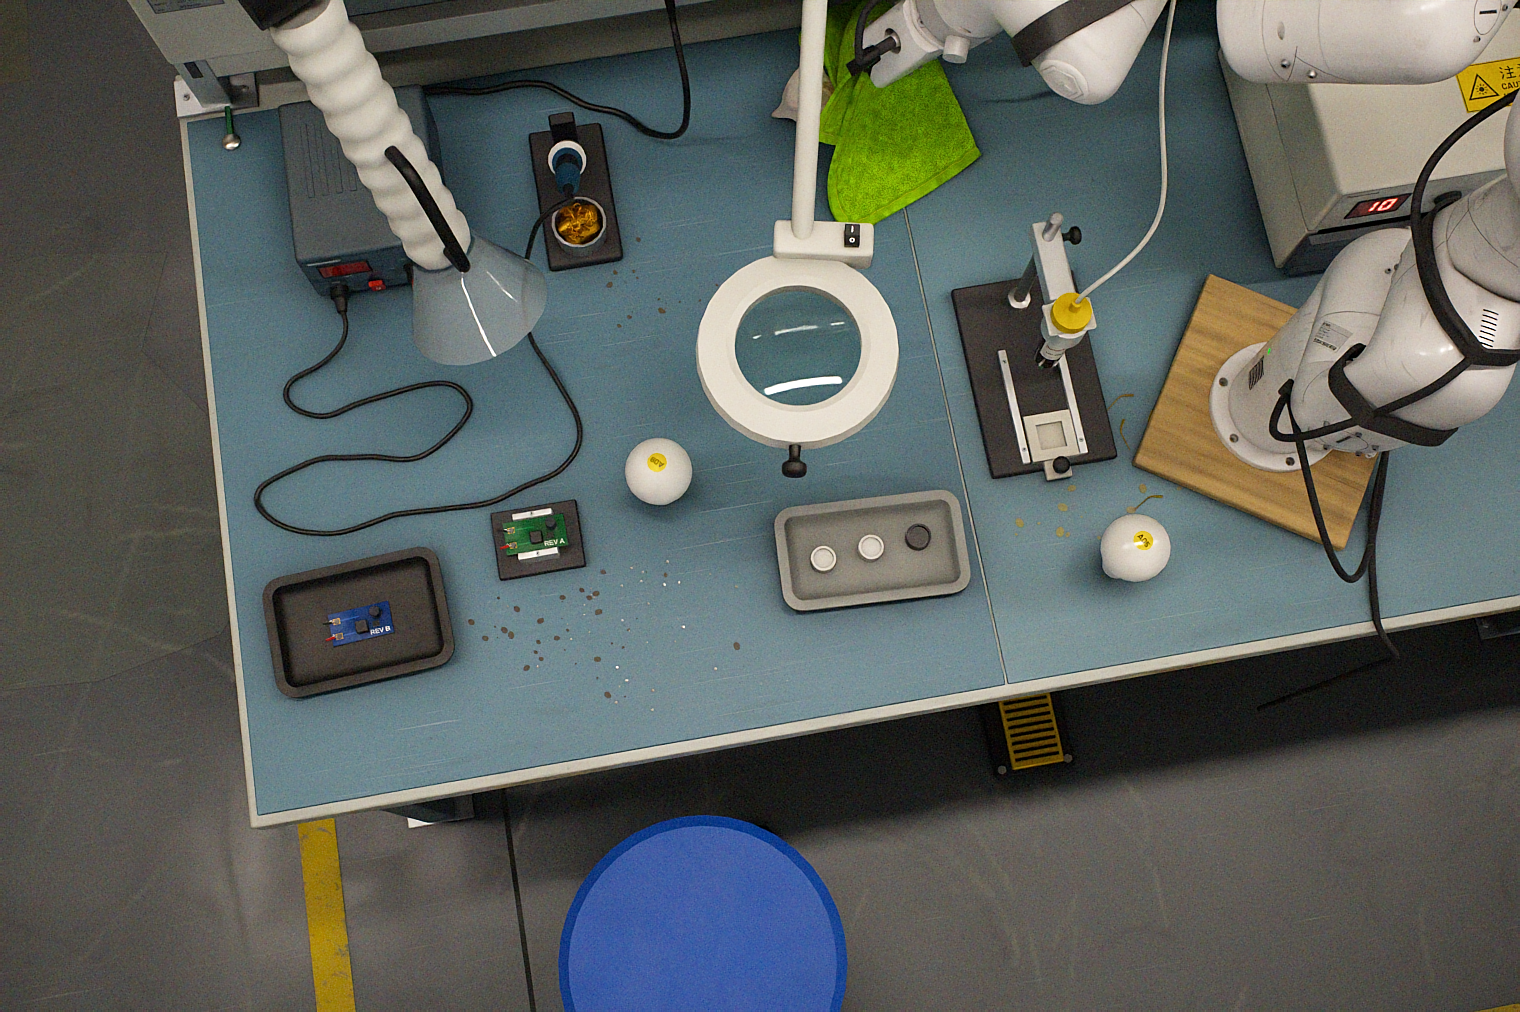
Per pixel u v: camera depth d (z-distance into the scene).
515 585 1.487
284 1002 2.145
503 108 1.602
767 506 1.506
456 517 1.502
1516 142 0.957
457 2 1.524
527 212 1.576
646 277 1.560
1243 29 1.046
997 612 1.483
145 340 2.366
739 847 1.715
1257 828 2.204
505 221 1.574
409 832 2.199
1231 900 2.181
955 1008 2.146
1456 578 1.492
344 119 1.093
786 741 2.230
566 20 1.558
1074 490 1.511
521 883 2.183
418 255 1.197
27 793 2.209
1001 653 1.475
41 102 2.457
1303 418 1.239
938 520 1.499
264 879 2.183
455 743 1.452
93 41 2.482
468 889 2.181
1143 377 1.538
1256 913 2.177
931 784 2.217
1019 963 2.160
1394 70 0.985
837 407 1.145
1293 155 1.474
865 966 2.159
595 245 1.536
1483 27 0.962
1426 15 0.952
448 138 1.594
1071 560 1.495
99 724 2.232
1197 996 2.151
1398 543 1.500
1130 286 1.560
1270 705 1.836
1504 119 1.412
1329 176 1.407
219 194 1.579
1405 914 2.178
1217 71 1.615
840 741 2.230
